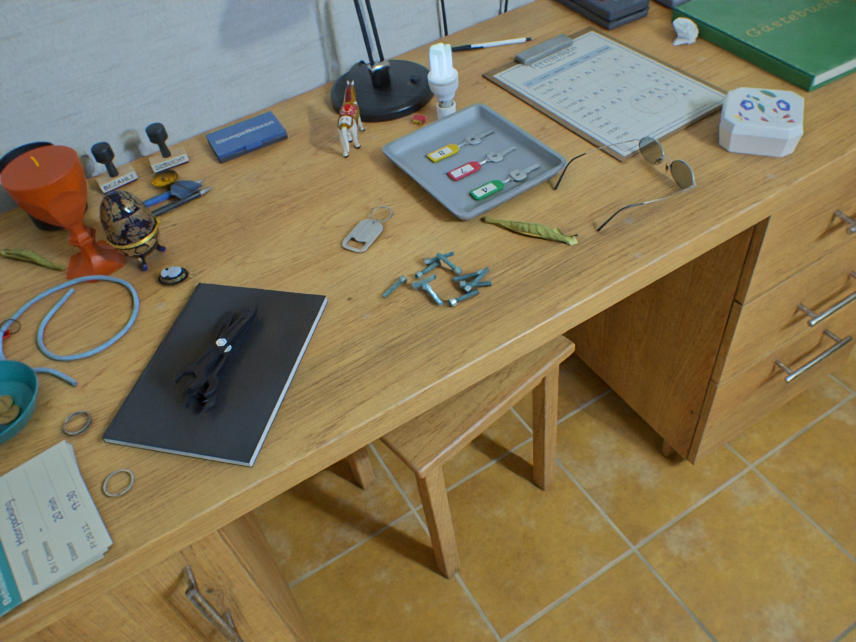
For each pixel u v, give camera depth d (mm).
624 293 835
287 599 1151
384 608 1350
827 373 1521
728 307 1104
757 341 1194
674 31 1183
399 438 1070
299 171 1031
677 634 1260
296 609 1232
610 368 1532
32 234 1001
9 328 874
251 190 1013
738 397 1314
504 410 1168
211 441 713
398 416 743
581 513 1434
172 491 690
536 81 1117
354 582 1391
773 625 1252
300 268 888
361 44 1210
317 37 1161
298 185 1008
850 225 1105
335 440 711
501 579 1362
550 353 1147
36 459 728
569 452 1531
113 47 1009
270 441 717
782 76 1048
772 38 1082
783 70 1042
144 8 1000
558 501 1458
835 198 1018
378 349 784
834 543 1338
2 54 943
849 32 1069
